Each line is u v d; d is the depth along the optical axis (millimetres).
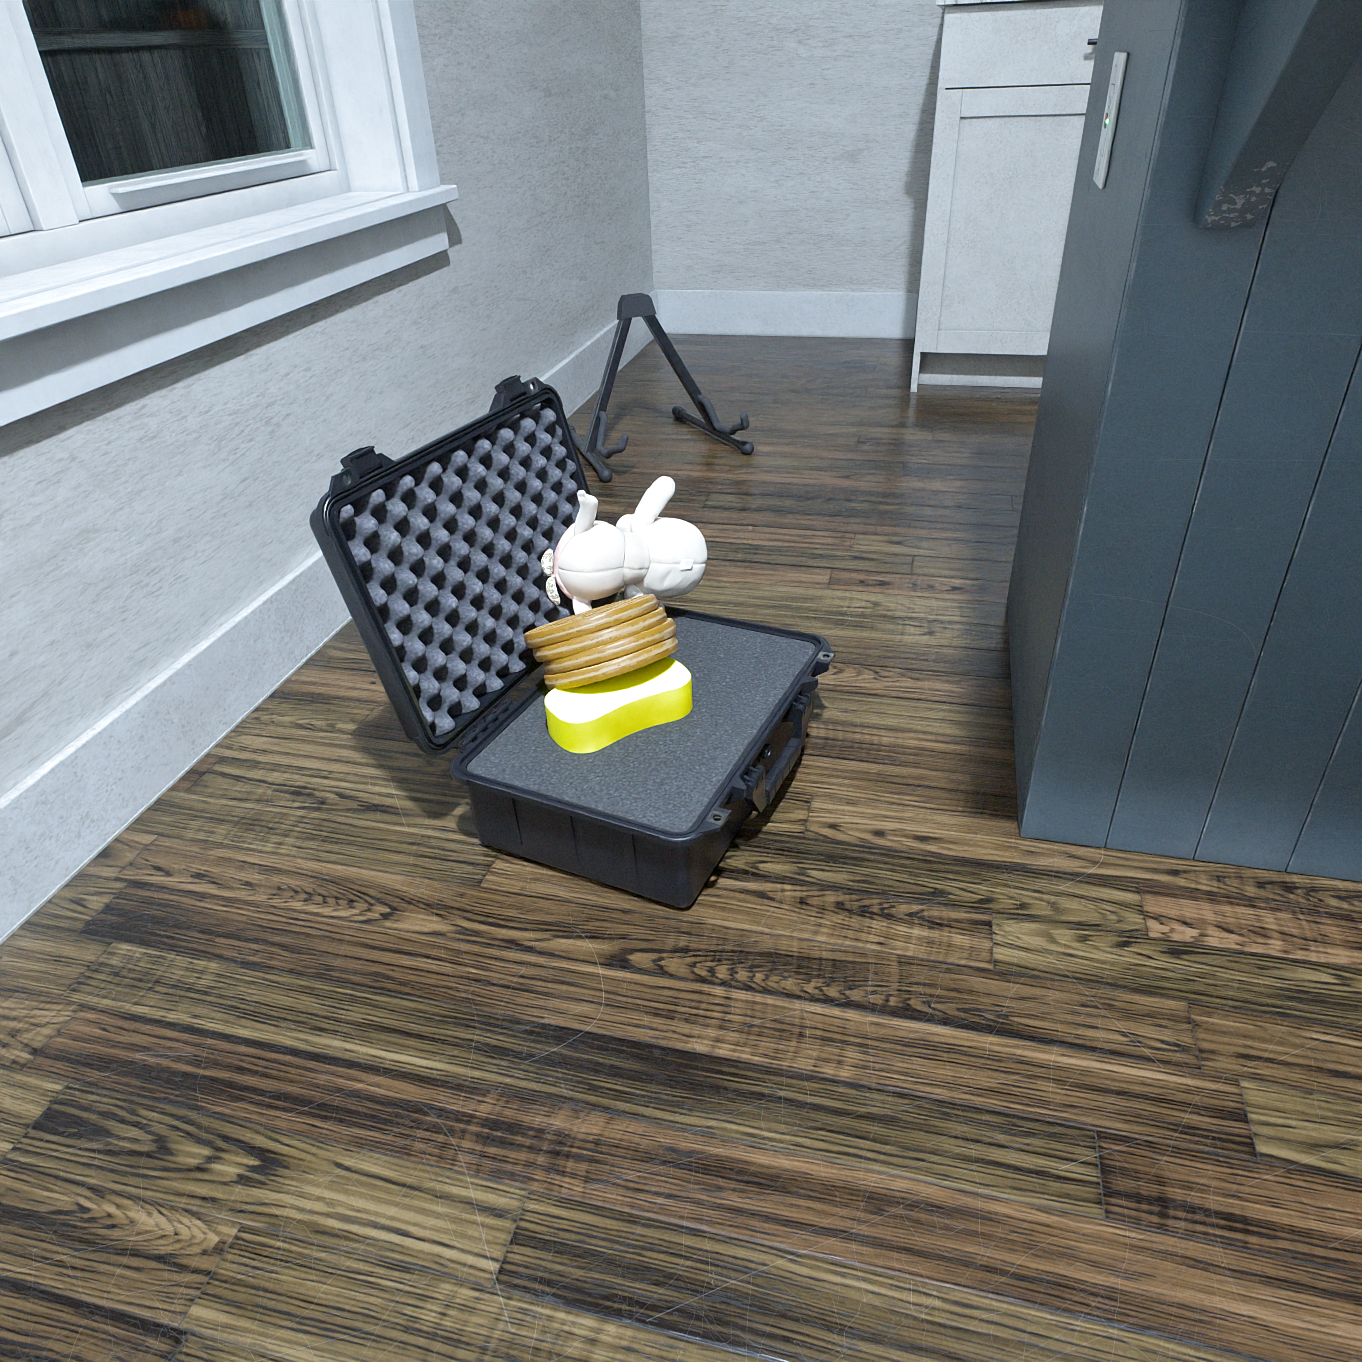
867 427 2503
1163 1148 863
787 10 2853
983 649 1575
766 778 1201
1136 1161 854
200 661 1386
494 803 1158
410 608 1120
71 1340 765
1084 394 1050
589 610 1337
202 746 1408
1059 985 1014
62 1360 754
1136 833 1157
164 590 1328
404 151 1777
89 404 1181
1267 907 1093
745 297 3289
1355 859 1104
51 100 1223
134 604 1280
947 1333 746
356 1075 955
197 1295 789
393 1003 1026
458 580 1189
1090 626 1035
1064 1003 995
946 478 2193
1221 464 919
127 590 1266
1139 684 1056
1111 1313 753
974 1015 987
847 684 1504
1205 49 763
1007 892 1127
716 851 1150
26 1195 866
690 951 1070
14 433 1089
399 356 1839
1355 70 748
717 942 1080
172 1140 904
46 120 1219
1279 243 817
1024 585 1448
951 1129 885
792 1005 1005
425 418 1956
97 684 1235
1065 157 2368
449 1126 906
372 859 1213
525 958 1071
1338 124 767
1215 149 774
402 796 1315
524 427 1312
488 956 1075
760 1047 964
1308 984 1004
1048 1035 964
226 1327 769
